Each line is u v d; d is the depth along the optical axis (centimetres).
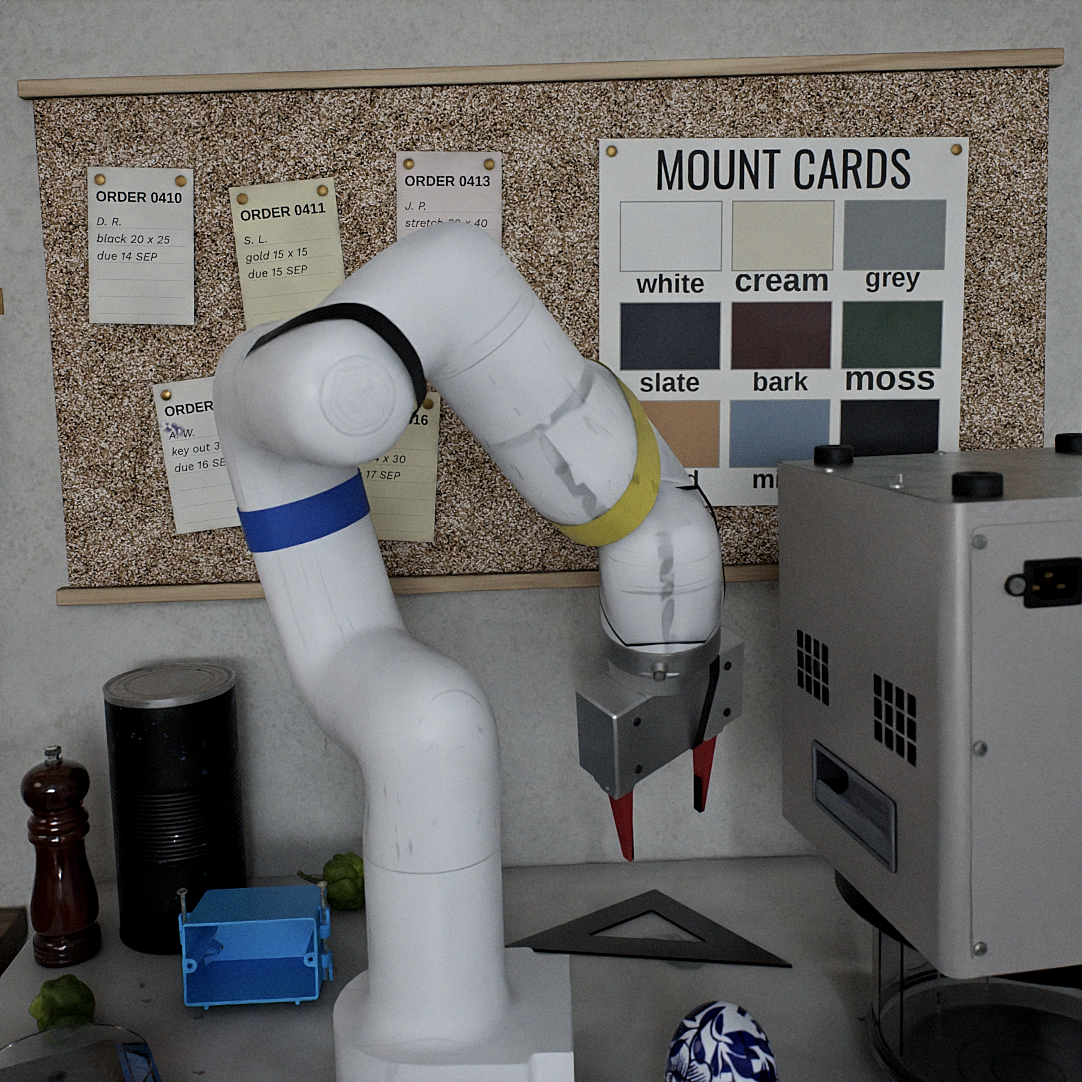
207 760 95.2
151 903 95.0
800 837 109.1
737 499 104.3
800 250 102.1
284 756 107.7
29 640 106.2
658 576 75.0
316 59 101.2
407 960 69.6
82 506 103.8
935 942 63.9
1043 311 103.1
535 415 69.7
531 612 106.5
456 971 69.7
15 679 106.6
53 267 101.6
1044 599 61.7
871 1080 77.3
